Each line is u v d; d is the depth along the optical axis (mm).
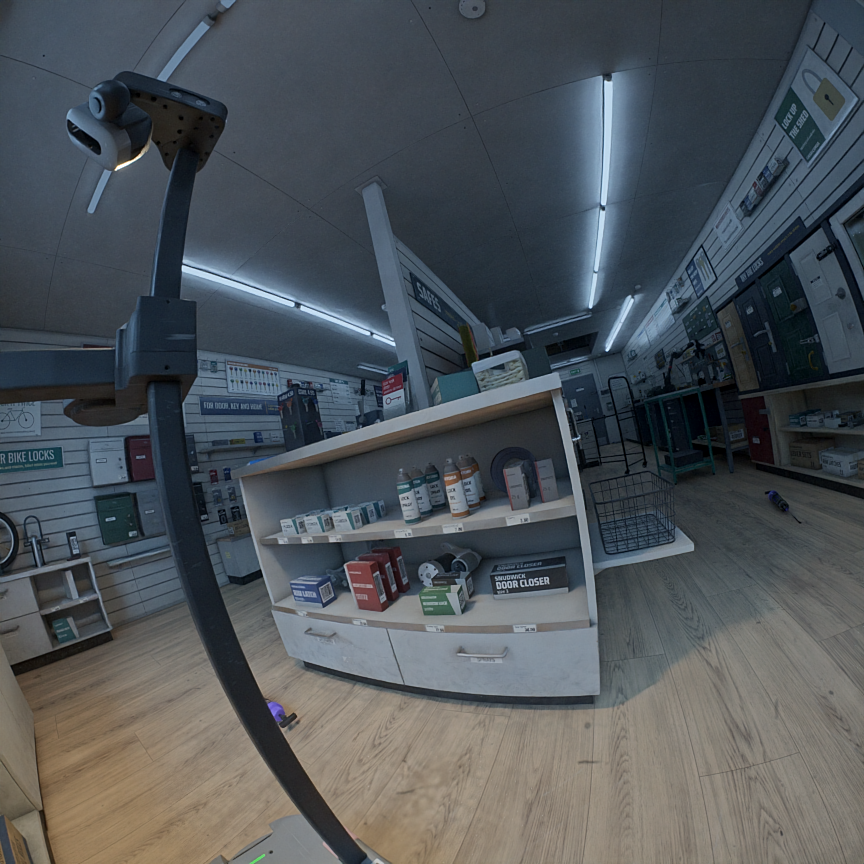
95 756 418
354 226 1811
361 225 1818
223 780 493
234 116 783
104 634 1269
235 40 456
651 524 802
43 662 827
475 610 826
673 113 903
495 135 1214
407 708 826
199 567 265
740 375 1884
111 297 1485
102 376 234
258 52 540
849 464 867
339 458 1436
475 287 3075
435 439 1305
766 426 1650
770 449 1635
